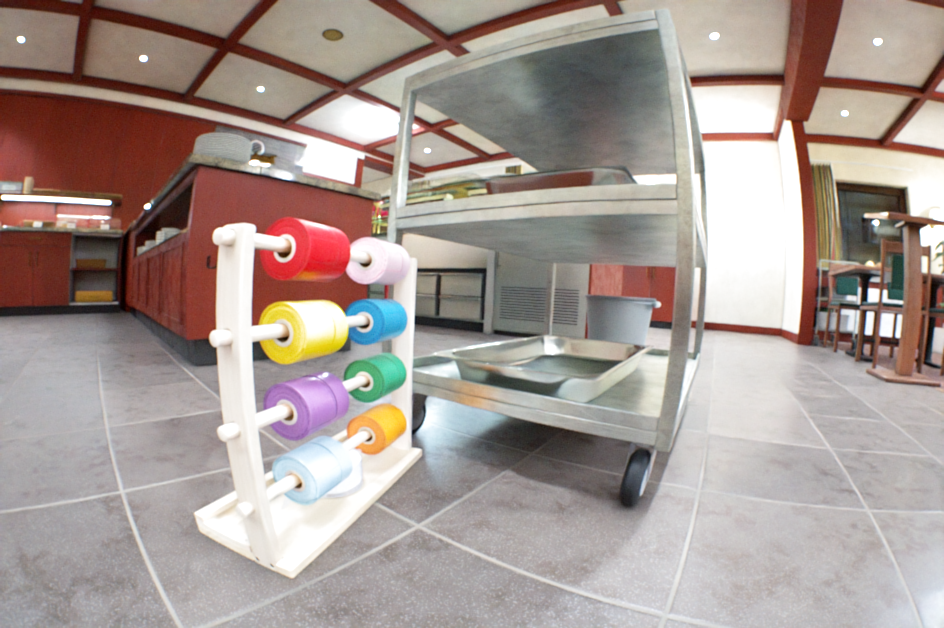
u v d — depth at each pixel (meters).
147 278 1.774
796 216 3.155
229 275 0.299
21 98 1.534
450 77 0.665
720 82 2.809
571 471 0.654
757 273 4.028
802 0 1.231
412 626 0.276
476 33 2.640
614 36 0.476
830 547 0.313
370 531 0.437
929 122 1.860
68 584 0.169
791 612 0.227
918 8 0.722
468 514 0.502
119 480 0.401
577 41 0.509
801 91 2.203
